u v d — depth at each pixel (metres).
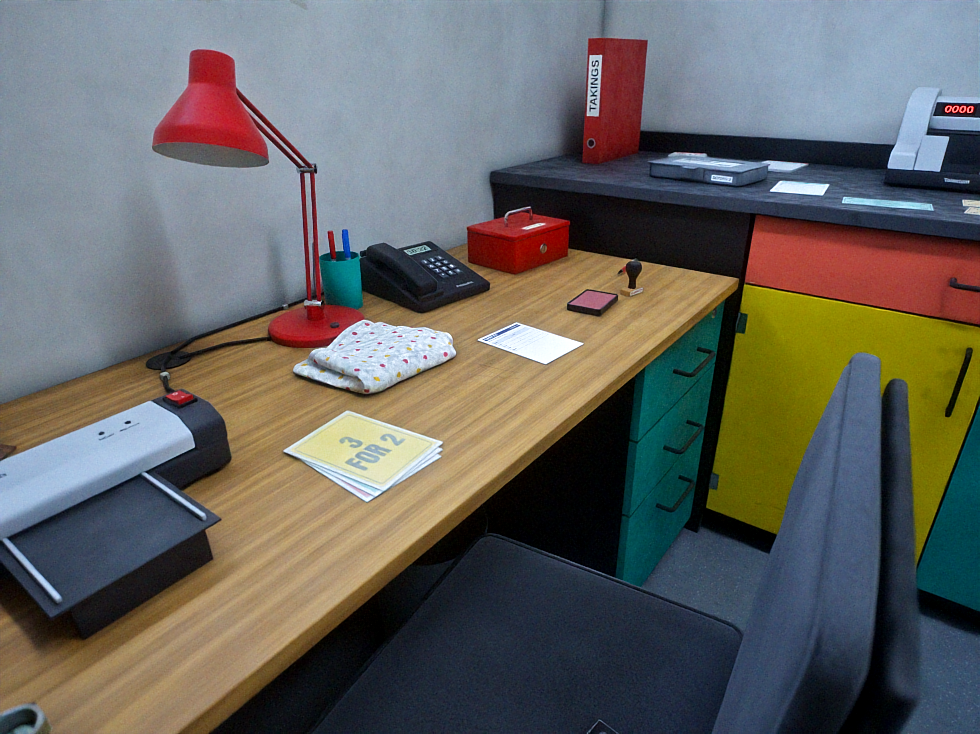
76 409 0.878
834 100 1.652
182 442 0.685
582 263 1.478
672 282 1.344
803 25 1.634
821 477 0.471
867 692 0.344
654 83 1.916
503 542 1.021
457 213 1.613
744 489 1.568
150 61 0.946
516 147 1.743
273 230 1.193
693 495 1.623
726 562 1.603
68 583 0.521
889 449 0.511
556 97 1.837
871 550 0.376
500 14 1.550
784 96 1.719
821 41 1.623
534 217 1.531
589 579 0.942
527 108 1.738
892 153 1.375
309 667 1.338
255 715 1.240
